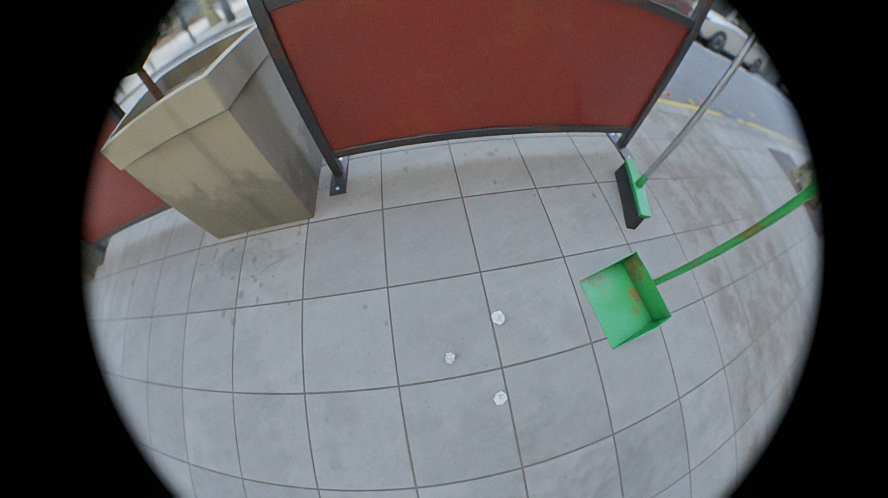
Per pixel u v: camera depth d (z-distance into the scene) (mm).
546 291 744
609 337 675
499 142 1022
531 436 566
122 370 525
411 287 749
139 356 574
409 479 516
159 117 319
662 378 610
